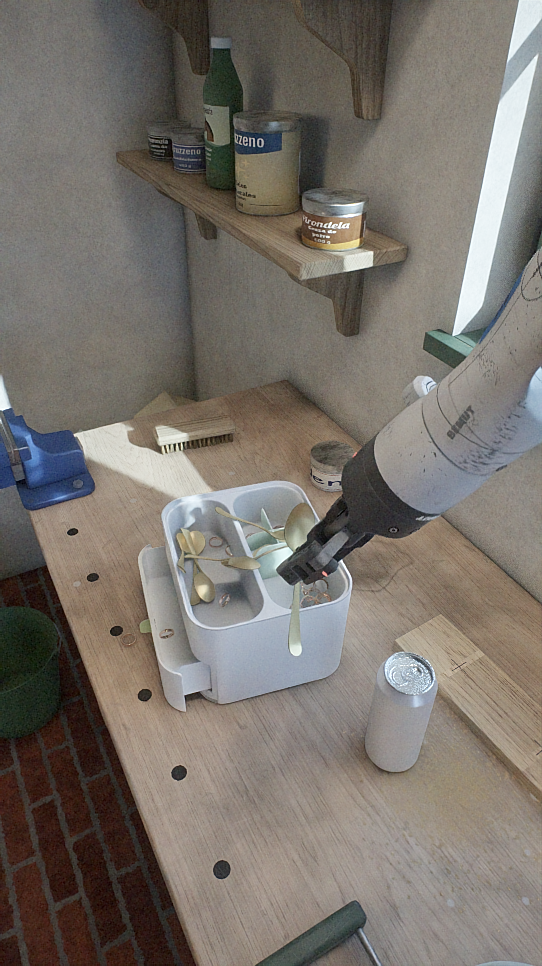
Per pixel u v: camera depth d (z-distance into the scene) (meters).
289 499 0.967
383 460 0.444
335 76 1.064
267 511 0.983
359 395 1.275
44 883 1.462
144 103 1.610
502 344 0.357
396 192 1.014
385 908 0.657
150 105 1.619
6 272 1.670
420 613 0.967
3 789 1.630
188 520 0.947
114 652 0.904
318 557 0.477
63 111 1.536
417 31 0.885
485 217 0.895
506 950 0.630
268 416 1.401
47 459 1.148
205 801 0.741
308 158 1.199
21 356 1.810
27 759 1.694
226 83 1.169
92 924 1.400
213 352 1.911
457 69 0.844
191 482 1.213
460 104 0.856
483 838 0.713
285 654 0.809
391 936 0.638
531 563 0.983
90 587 1.000
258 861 0.691
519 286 0.351
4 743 1.728
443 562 1.053
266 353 1.594
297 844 0.705
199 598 0.846
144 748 0.791
